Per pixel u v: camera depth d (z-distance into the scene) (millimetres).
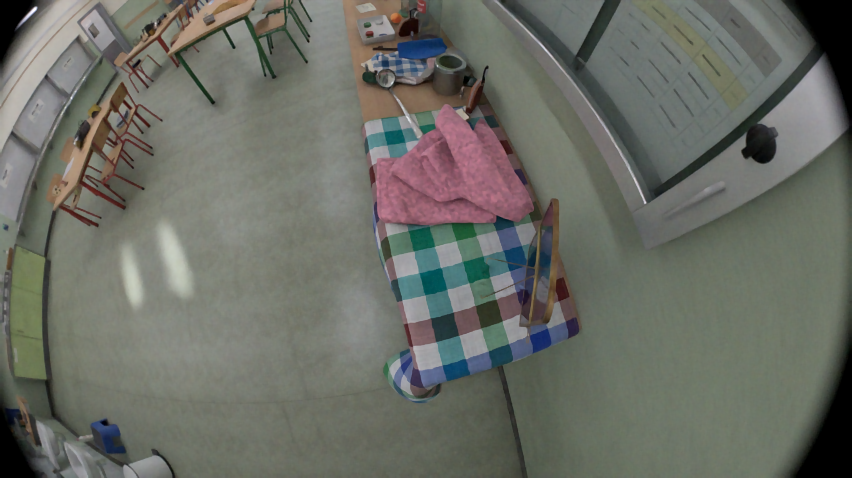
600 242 388
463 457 1010
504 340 467
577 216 440
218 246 1355
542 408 714
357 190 1464
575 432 506
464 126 526
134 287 1242
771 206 86
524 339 465
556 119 421
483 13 508
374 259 1338
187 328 1184
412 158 554
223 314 1226
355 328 1227
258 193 1466
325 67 1847
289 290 1281
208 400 1051
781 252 76
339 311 1252
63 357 879
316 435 1040
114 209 1462
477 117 639
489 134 582
